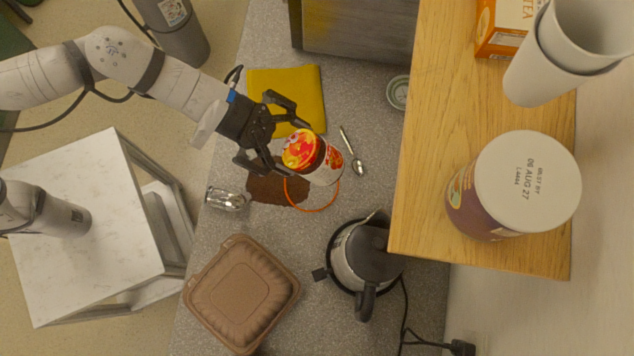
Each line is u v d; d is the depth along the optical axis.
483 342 0.785
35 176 1.309
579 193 0.452
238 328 0.951
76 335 1.878
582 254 0.540
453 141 0.595
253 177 1.106
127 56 0.632
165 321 1.893
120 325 1.888
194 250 1.064
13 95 0.616
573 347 0.527
